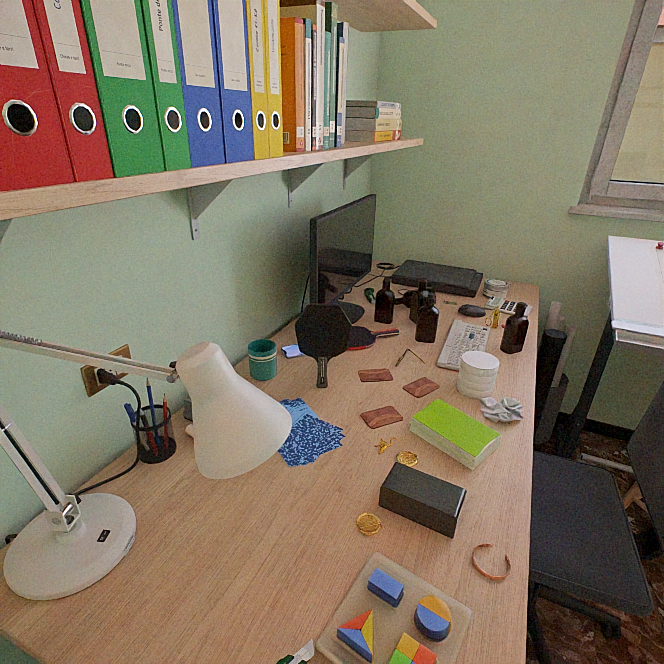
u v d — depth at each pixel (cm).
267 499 85.4
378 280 202.0
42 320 76.5
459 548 76.9
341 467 93.7
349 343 142.0
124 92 49.6
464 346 141.6
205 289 115.8
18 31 38.9
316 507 84.0
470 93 183.8
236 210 121.0
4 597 67.2
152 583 69.7
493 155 189.6
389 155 207.9
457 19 175.4
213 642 62.2
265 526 79.8
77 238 79.3
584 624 136.3
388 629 63.2
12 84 39.3
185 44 56.3
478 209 201.1
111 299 88.9
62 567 68.9
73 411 86.2
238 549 75.5
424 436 102.6
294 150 92.6
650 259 162.9
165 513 81.9
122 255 89.1
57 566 69.0
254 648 61.7
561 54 166.3
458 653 61.8
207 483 88.7
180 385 114.5
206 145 63.6
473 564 74.2
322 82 95.4
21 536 73.9
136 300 94.9
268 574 71.6
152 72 52.3
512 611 67.3
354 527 80.2
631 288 150.4
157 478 89.6
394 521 81.6
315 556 74.7
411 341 147.6
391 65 191.9
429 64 185.7
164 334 105.1
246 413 55.8
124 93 49.6
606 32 158.6
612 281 154.4
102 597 67.6
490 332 155.5
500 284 183.5
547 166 182.9
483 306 177.1
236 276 127.6
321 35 90.9
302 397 116.6
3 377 72.4
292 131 91.0
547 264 198.4
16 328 72.7
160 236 97.4
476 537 79.0
